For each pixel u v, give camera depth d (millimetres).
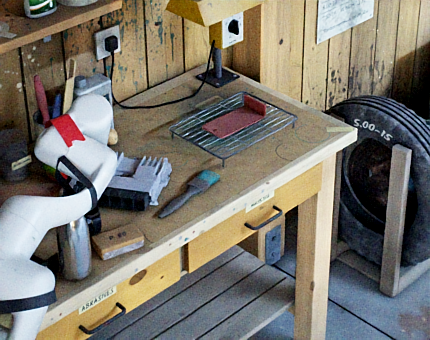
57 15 2382
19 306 1476
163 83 3001
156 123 2794
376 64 3899
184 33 3032
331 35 3590
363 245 3499
